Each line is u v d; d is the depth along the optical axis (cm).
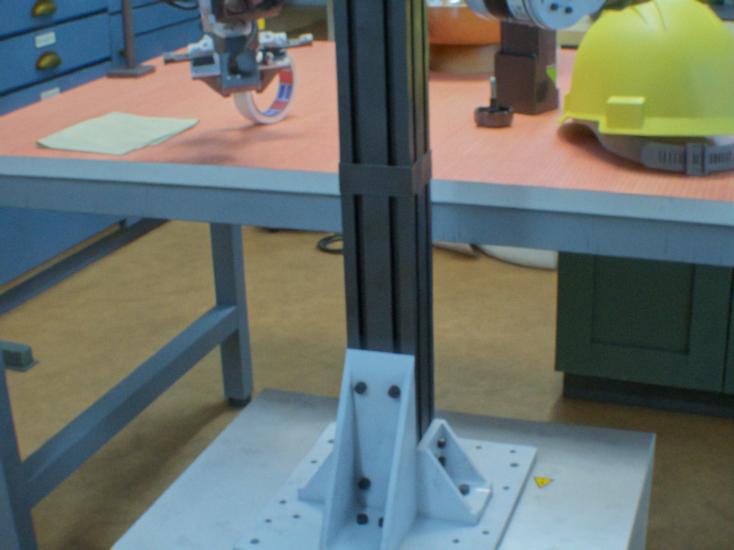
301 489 107.0
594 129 122.5
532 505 106.7
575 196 113.4
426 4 93.1
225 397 237.1
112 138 138.7
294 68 145.4
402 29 88.7
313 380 243.7
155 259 319.3
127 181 131.7
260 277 303.1
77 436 174.7
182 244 330.7
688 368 215.3
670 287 212.2
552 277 296.3
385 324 98.1
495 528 101.5
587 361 223.1
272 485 111.8
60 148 136.2
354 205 95.5
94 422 179.1
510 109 138.6
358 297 98.8
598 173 118.3
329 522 97.7
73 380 246.3
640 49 117.0
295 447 119.0
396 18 88.5
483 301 282.4
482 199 116.9
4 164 135.8
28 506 162.0
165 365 199.1
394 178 93.1
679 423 219.1
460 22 161.0
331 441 118.5
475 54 171.3
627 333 218.7
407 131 91.5
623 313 217.7
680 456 207.1
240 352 227.7
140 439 220.5
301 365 250.9
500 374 243.4
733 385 212.8
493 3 83.2
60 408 233.6
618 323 218.8
